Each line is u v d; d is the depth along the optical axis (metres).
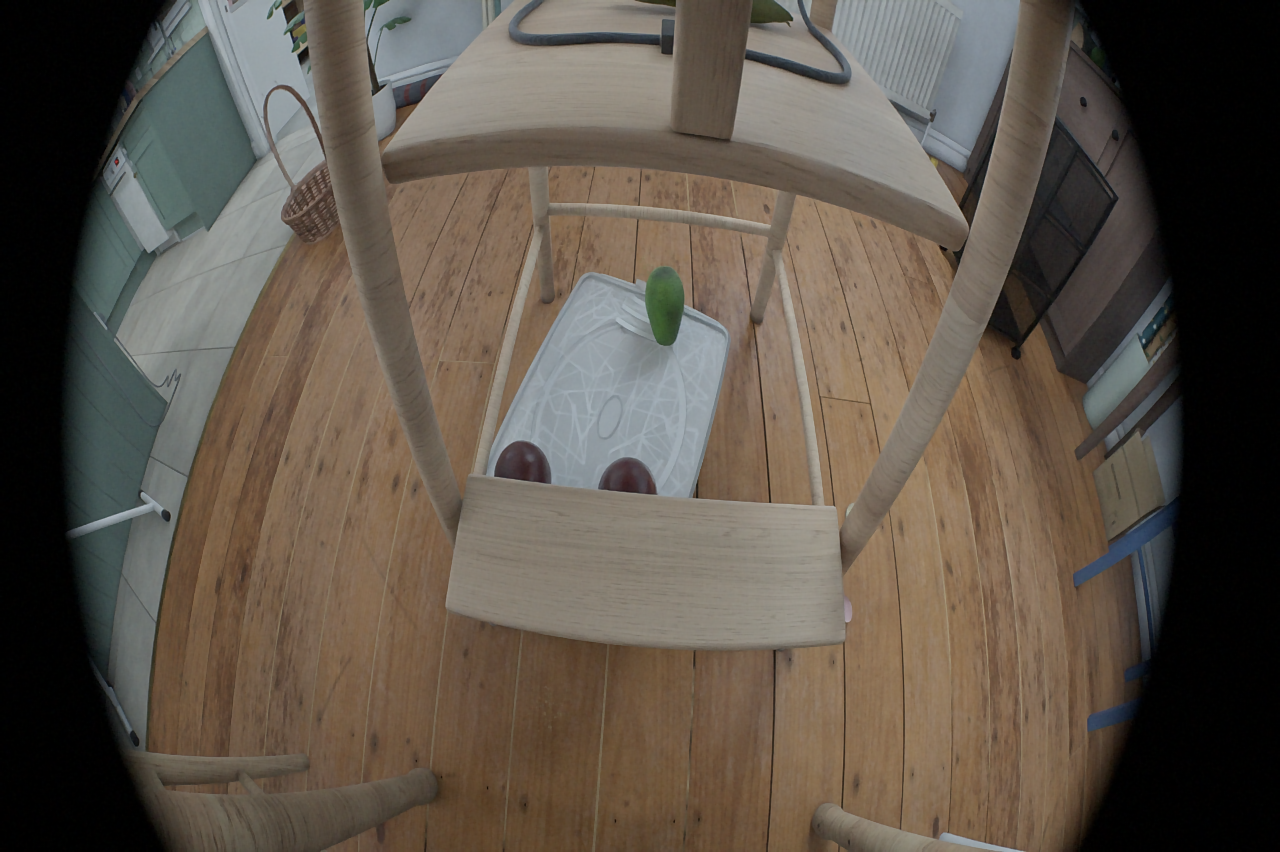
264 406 0.772
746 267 0.929
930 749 0.474
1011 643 0.525
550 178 1.082
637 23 0.246
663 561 0.348
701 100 0.148
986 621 0.557
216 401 0.780
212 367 0.841
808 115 0.185
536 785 0.500
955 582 0.601
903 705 0.520
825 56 0.248
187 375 0.835
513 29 0.231
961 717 0.486
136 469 0.620
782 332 0.847
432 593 0.617
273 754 0.448
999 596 0.574
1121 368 0.565
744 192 1.064
